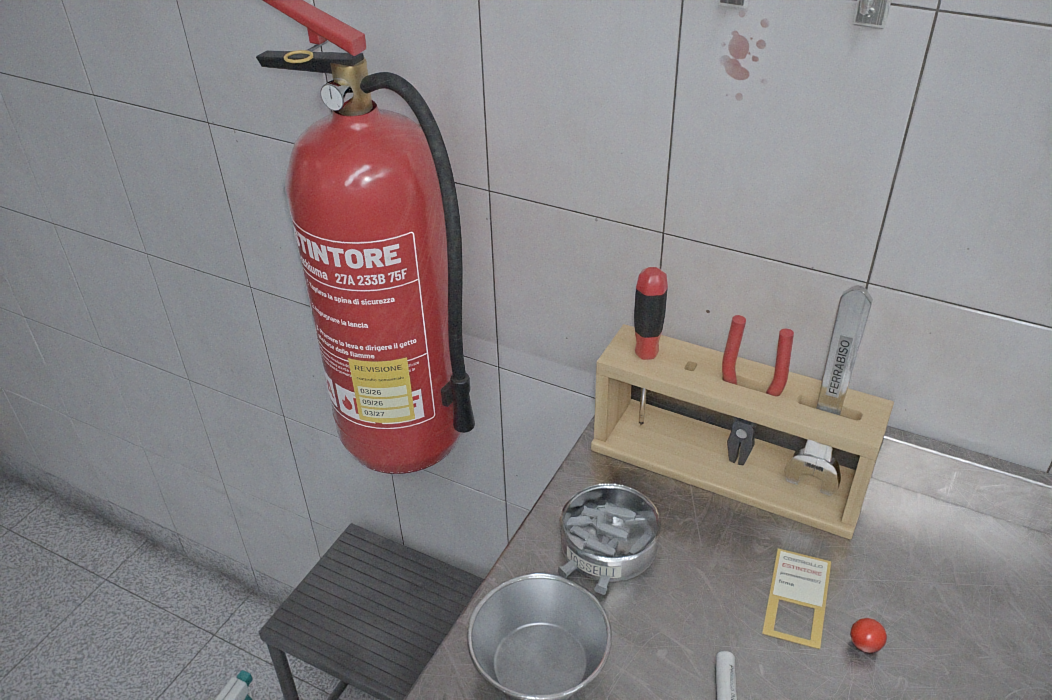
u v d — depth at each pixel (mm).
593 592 863
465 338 1174
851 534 898
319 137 888
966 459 900
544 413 1187
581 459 996
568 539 869
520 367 1157
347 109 877
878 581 865
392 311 953
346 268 918
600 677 796
